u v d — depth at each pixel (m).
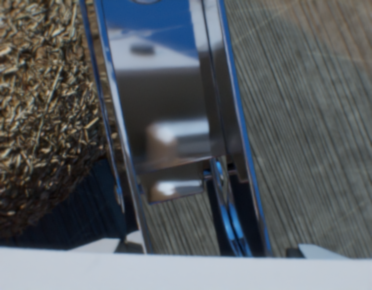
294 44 0.242
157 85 0.116
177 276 0.059
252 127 0.248
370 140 0.240
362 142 0.241
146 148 0.118
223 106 0.117
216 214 0.131
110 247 0.131
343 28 0.239
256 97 0.247
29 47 0.171
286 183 0.247
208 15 0.114
